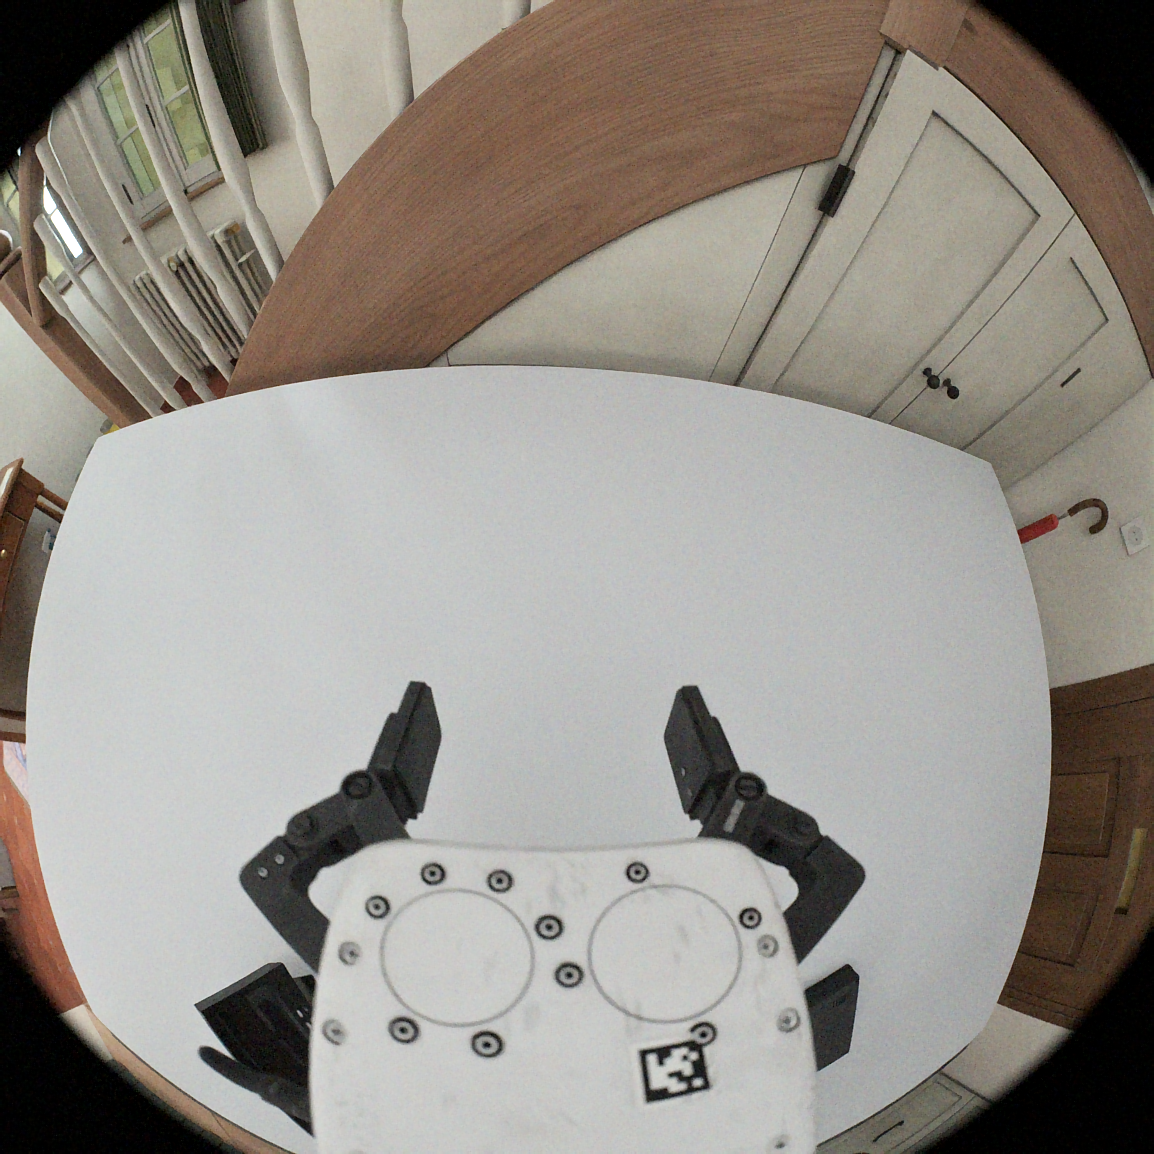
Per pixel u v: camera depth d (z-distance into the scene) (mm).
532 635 306
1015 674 316
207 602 284
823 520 369
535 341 524
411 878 58
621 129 223
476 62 144
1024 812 233
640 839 251
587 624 312
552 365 572
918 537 377
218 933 152
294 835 67
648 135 227
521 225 338
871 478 401
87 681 217
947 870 220
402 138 212
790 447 401
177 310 319
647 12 92
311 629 289
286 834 67
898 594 345
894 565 358
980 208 156
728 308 443
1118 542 301
